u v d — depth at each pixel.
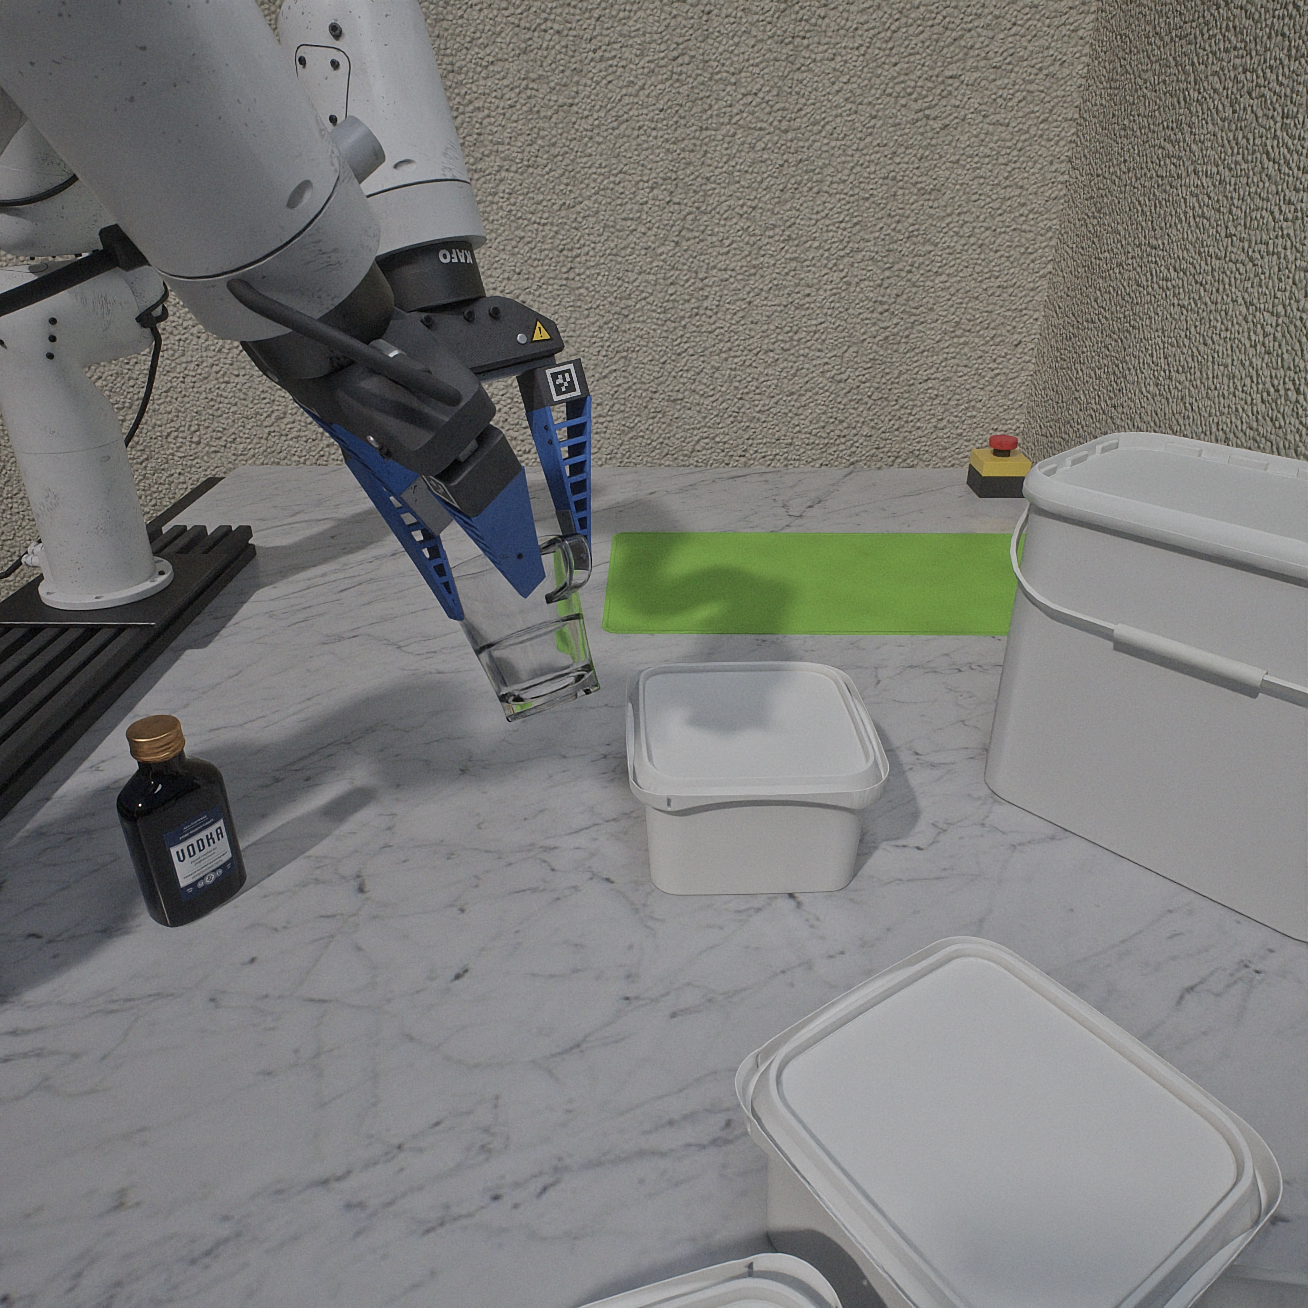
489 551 0.457
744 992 0.608
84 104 0.269
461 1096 0.542
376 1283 0.454
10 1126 0.525
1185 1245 0.367
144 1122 0.527
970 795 0.789
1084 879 0.700
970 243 1.828
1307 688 0.580
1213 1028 0.584
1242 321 1.217
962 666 0.980
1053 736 0.729
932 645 1.020
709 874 0.674
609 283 1.877
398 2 0.493
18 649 0.947
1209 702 0.636
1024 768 0.757
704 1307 0.351
